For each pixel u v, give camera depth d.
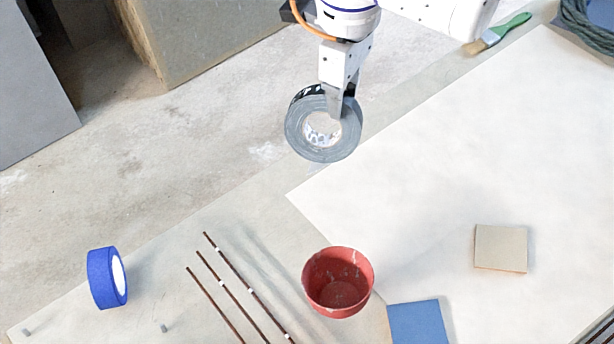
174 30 2.568
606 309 1.244
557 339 1.217
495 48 1.685
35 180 2.478
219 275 1.357
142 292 1.348
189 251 1.397
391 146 1.521
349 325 1.268
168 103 2.662
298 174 1.496
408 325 1.247
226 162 2.454
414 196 1.433
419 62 2.684
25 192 2.448
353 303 1.249
